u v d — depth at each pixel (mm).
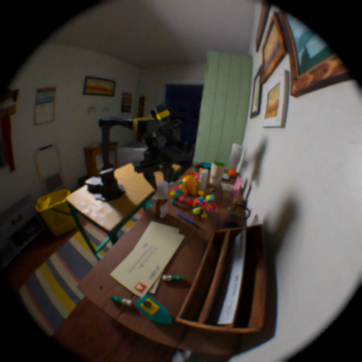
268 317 98
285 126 268
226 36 706
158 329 138
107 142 561
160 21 504
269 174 373
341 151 68
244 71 808
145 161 374
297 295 78
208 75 956
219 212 545
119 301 172
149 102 2326
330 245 66
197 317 159
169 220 465
